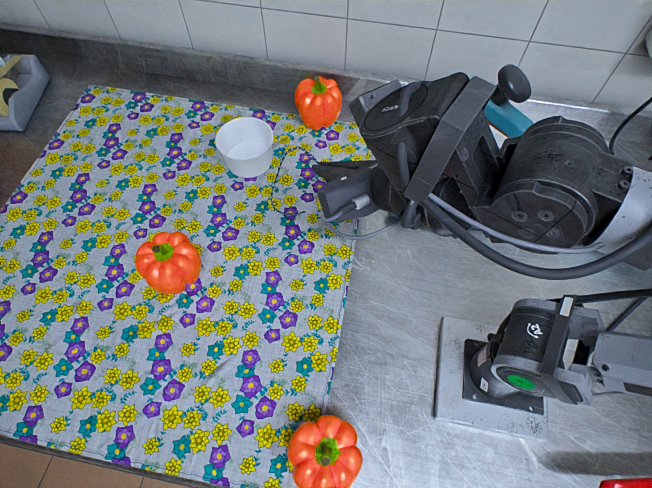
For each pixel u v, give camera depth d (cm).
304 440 46.4
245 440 53.1
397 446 53.1
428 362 58.3
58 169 74.4
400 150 27.9
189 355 58.3
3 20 86.2
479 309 62.2
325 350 58.8
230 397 55.6
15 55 81.1
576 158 25.3
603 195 24.6
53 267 64.8
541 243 27.5
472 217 33.4
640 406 55.7
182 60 82.6
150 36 82.7
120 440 53.1
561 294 63.5
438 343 59.6
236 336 59.7
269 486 50.7
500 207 26.8
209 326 60.4
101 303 62.0
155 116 80.9
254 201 71.2
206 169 74.5
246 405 55.1
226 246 66.9
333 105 73.6
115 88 84.7
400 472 51.6
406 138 27.6
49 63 88.4
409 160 28.6
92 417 54.3
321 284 63.8
